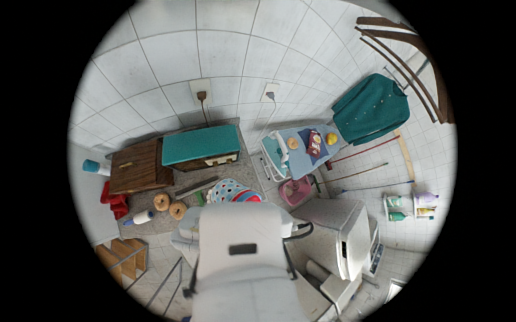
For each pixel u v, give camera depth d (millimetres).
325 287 404
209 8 68
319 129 868
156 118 257
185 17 64
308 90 494
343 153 1291
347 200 862
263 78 336
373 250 534
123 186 151
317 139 683
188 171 379
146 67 104
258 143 1122
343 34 158
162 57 113
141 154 224
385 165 700
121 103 113
